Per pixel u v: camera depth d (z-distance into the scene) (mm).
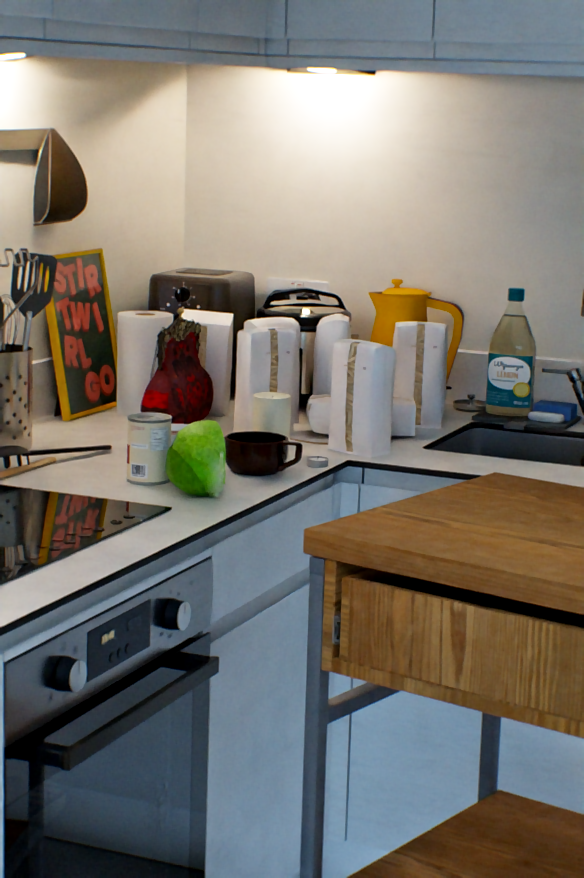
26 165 3402
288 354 3394
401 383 3546
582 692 2154
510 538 2356
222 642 2854
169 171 3944
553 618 2550
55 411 3534
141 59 3046
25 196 3410
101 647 2475
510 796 2820
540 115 3677
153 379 3398
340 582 2366
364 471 3265
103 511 2769
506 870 2552
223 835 2940
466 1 3326
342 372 3261
